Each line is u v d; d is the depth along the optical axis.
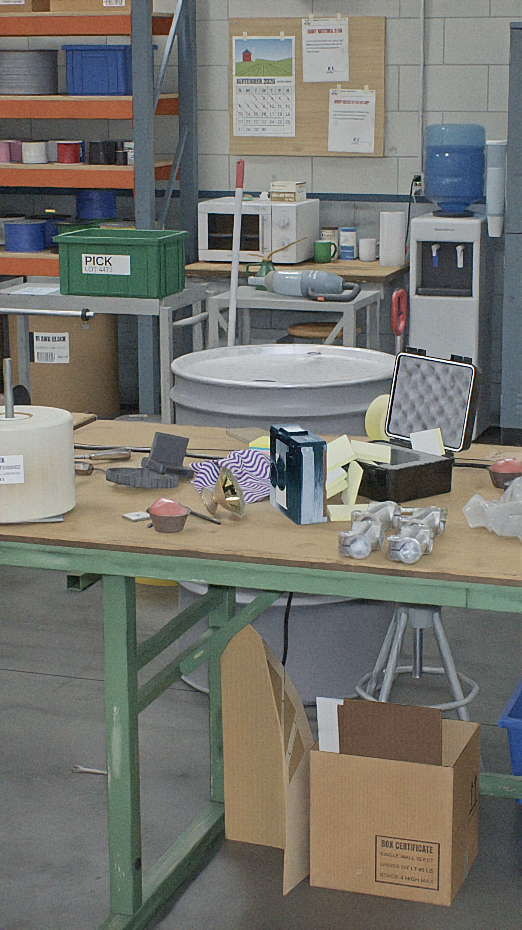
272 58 8.208
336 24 8.080
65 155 8.010
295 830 3.706
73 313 5.819
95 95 7.901
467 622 5.438
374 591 2.969
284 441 3.227
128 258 6.235
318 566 2.976
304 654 4.721
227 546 3.054
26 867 3.819
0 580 5.897
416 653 4.299
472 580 2.894
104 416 8.386
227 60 8.296
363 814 3.652
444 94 8.007
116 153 8.104
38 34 7.874
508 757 4.399
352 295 6.064
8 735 4.558
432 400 3.486
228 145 8.382
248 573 3.036
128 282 6.261
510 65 7.403
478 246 7.714
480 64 7.928
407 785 3.607
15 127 8.711
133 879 3.480
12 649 5.215
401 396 3.547
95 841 3.943
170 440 3.536
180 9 8.129
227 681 3.854
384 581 2.960
